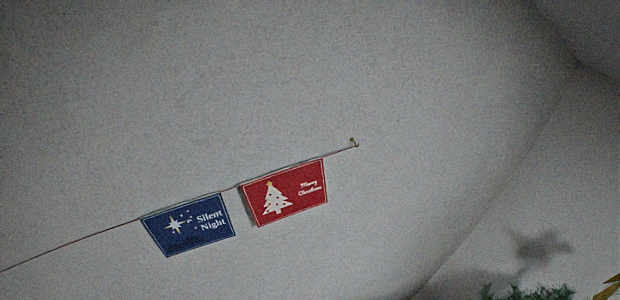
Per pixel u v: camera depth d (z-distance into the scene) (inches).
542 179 26.42
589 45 8.16
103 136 8.55
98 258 14.08
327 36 9.21
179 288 21.39
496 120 18.64
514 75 14.01
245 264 22.61
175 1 5.52
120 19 5.01
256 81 10.13
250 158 13.83
